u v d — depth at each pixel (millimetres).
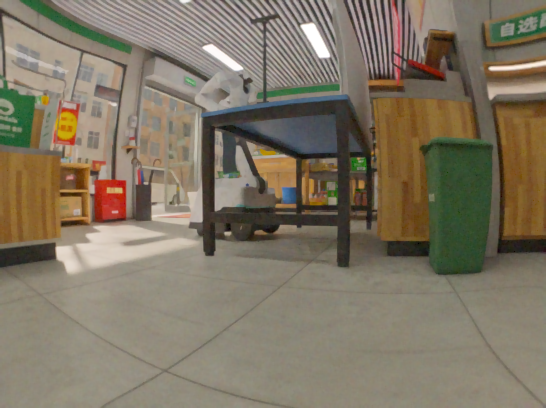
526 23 1402
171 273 1139
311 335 608
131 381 374
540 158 1016
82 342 462
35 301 598
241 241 2050
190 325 653
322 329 636
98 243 1789
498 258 1082
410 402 308
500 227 1176
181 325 649
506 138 1090
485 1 1499
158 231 2610
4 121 894
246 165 2238
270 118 1380
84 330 522
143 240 2023
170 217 4514
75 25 2667
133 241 1958
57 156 1176
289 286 991
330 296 871
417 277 1001
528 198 1051
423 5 1714
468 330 491
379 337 565
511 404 267
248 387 408
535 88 1401
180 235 2350
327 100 1236
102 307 693
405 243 1400
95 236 2126
